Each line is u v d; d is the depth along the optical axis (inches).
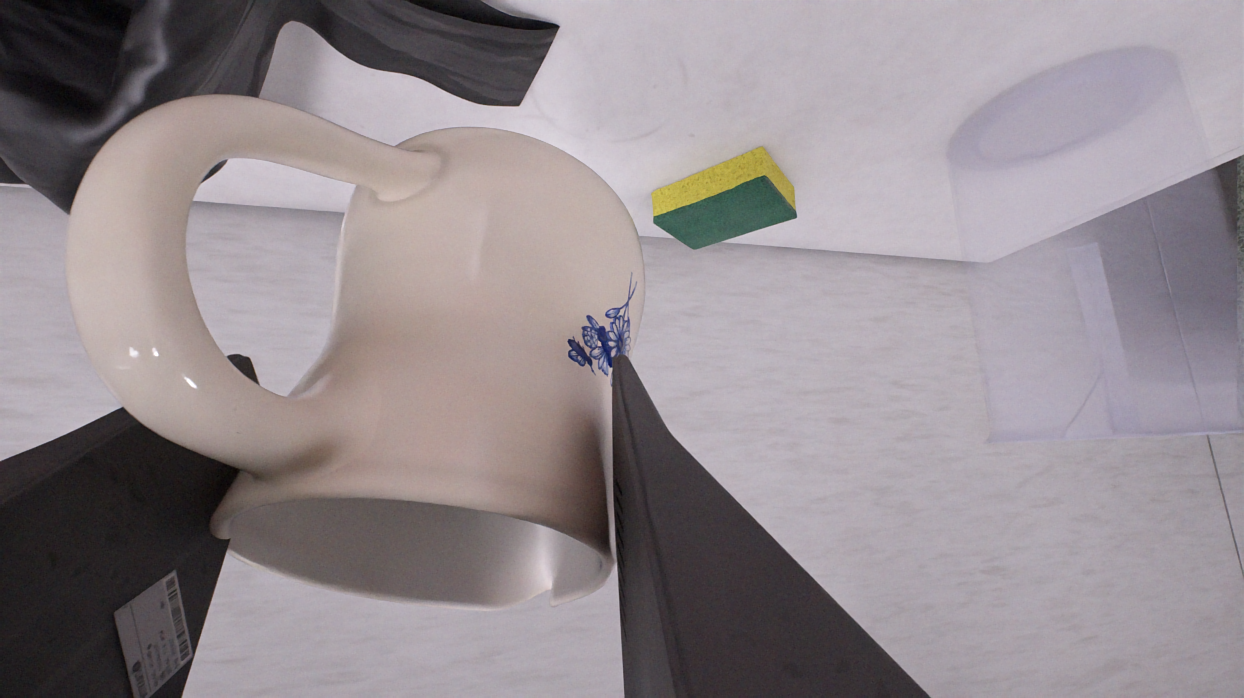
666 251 15.95
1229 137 11.59
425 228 3.97
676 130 10.60
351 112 9.70
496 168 4.23
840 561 15.30
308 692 11.41
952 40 8.53
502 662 12.50
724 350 15.76
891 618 15.35
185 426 2.25
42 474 2.30
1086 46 8.77
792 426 15.82
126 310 2.05
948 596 15.99
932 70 9.19
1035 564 17.06
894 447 16.60
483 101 9.11
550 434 3.31
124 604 2.66
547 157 4.50
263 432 2.44
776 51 8.62
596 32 8.10
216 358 2.26
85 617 2.46
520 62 8.30
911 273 18.27
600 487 3.54
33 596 2.24
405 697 11.85
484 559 5.16
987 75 9.37
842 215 14.68
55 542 2.32
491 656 12.46
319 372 3.40
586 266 4.37
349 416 2.88
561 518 3.05
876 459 16.34
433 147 4.32
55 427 11.23
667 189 12.61
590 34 8.14
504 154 4.32
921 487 16.55
